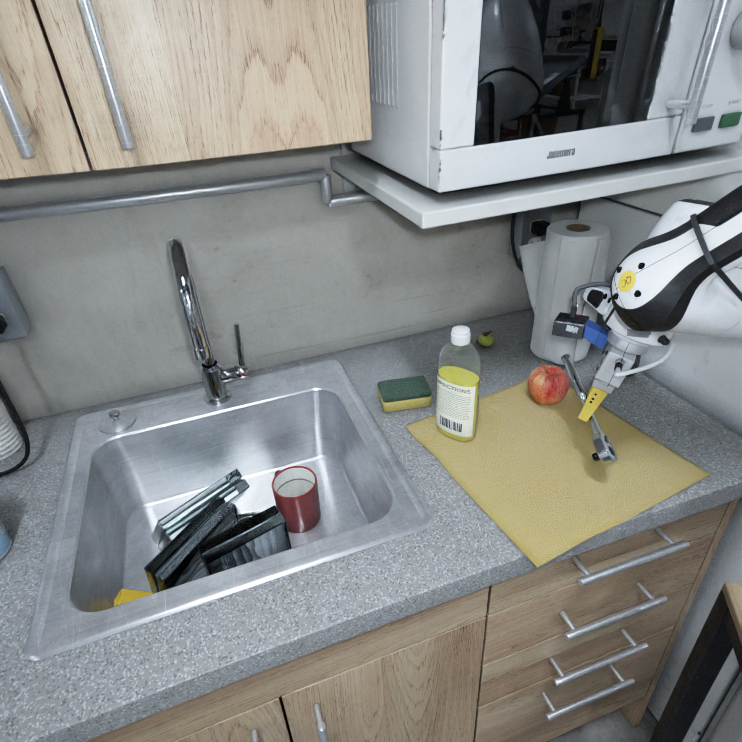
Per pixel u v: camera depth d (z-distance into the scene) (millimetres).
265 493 1064
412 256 1139
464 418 869
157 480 1043
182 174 911
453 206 631
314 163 974
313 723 818
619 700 1213
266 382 1098
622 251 1068
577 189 671
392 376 1094
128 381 1067
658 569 949
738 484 799
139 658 622
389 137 737
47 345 981
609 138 672
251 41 578
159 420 1007
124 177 885
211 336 1077
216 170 925
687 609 1080
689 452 857
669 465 831
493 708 1013
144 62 556
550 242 999
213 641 633
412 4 594
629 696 1221
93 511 868
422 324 1239
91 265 936
